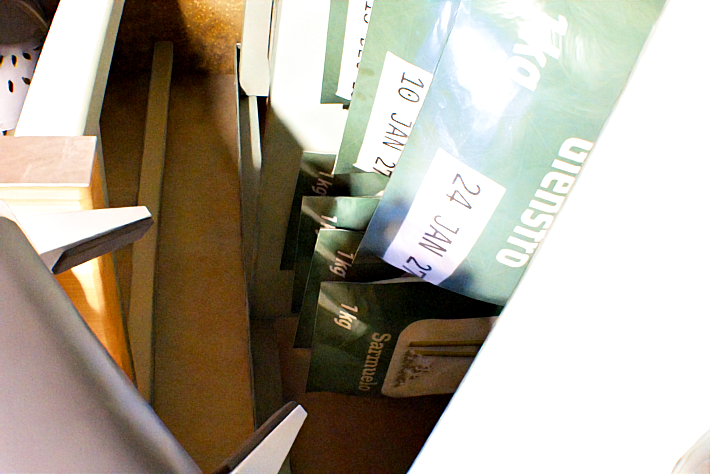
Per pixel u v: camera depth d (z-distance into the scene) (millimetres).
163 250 841
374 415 741
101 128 972
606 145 91
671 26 76
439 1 321
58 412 78
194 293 806
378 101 376
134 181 912
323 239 514
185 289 808
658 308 81
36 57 827
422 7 327
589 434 106
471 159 290
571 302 101
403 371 558
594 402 97
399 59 352
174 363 737
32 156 223
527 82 258
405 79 357
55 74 288
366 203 547
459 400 145
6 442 72
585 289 97
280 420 164
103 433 81
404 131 379
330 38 449
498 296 345
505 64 259
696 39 72
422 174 311
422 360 549
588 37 243
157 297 792
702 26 71
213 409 709
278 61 505
